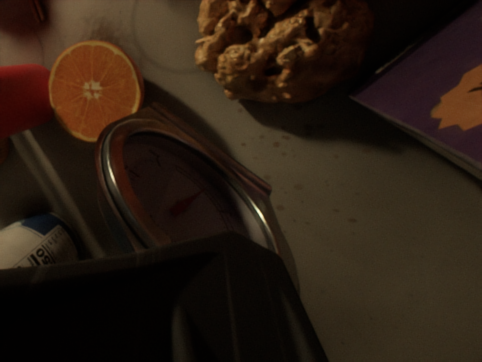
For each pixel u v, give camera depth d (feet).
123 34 0.792
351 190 0.599
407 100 0.377
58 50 0.902
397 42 0.539
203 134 0.725
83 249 0.958
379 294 0.602
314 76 0.559
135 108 0.697
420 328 0.580
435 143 0.289
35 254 0.804
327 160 0.611
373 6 0.548
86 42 0.739
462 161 0.275
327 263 0.636
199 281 0.190
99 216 0.910
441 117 0.307
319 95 0.581
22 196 1.062
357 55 0.539
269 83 0.596
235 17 0.593
